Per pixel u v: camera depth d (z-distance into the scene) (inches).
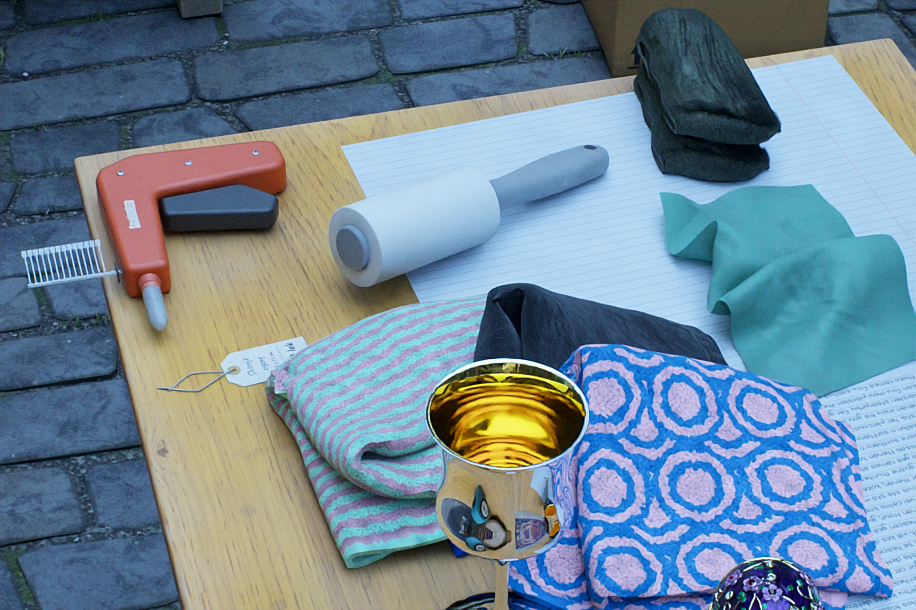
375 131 64.51
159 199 60.77
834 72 66.92
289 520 52.93
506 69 119.17
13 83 117.81
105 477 96.21
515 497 45.77
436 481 51.82
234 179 61.34
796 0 117.60
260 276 59.61
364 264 57.55
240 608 50.86
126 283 58.59
